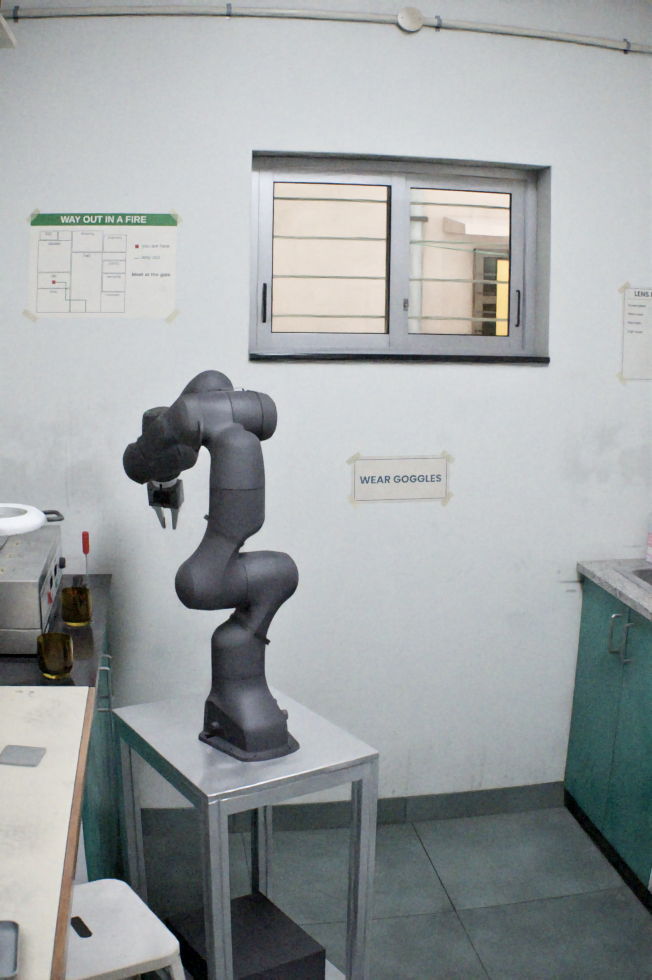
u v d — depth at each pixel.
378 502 3.075
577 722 3.220
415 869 2.964
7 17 2.660
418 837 3.167
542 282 3.113
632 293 3.094
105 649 2.885
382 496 3.074
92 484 2.936
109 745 2.851
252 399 2.083
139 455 2.344
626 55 2.969
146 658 3.044
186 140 2.818
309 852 3.066
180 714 2.210
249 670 2.059
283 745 2.039
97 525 2.957
